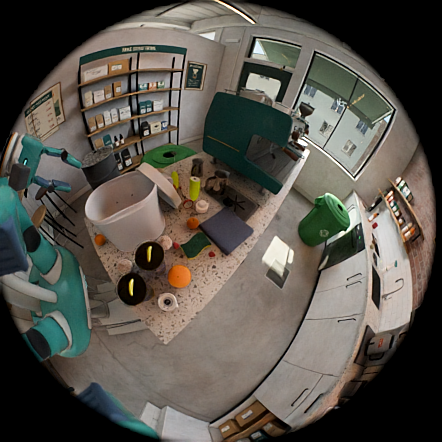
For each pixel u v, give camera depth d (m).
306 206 2.289
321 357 0.446
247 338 0.995
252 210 0.739
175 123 2.192
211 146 0.712
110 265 0.406
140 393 0.402
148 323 0.332
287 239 1.747
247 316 1.130
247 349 0.923
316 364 0.420
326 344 0.523
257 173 0.635
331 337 0.539
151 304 0.372
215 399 0.515
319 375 0.294
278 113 0.376
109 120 1.064
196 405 0.434
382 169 0.859
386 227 0.825
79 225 1.270
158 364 0.708
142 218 0.370
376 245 0.839
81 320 0.226
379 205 1.116
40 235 0.205
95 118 0.894
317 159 1.828
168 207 0.601
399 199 0.581
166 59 0.907
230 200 0.752
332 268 1.219
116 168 1.292
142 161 1.065
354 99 0.838
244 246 0.558
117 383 0.390
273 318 1.134
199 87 1.796
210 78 1.738
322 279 1.278
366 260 0.697
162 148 1.171
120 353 0.661
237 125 0.528
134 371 0.580
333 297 0.889
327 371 0.273
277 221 1.899
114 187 0.385
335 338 0.493
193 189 0.448
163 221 0.520
